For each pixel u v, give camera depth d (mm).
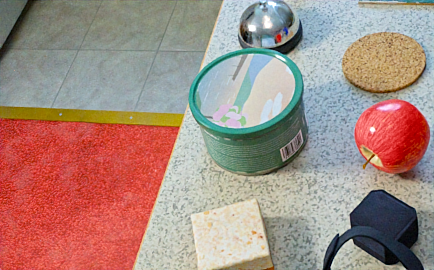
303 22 996
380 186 806
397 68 901
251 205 780
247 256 742
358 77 905
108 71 2131
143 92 2047
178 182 868
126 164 1896
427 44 924
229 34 1011
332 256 657
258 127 791
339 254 764
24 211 1868
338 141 857
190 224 827
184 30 2175
